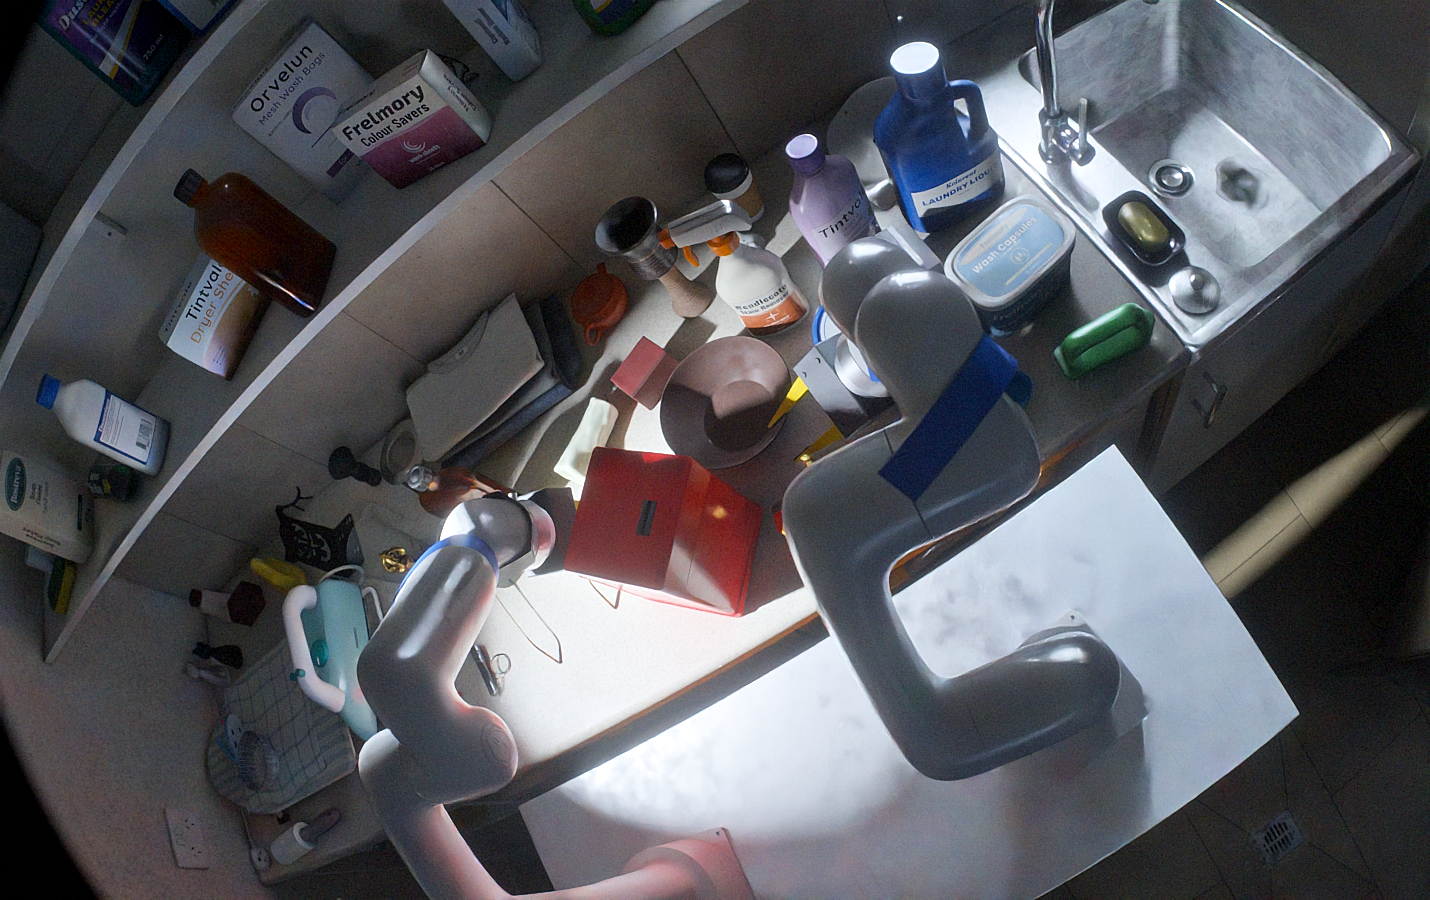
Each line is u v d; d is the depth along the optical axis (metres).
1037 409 0.853
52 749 0.681
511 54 0.675
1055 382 0.857
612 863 0.802
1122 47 1.132
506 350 1.052
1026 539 0.803
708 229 0.811
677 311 1.063
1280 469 1.506
